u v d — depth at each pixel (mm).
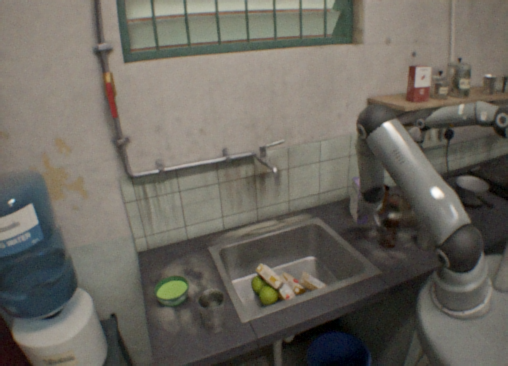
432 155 1651
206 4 1174
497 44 1581
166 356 820
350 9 1293
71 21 891
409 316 1282
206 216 1295
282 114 1267
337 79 1300
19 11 826
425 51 1411
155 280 1092
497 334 649
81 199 1103
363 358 1489
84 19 905
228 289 1030
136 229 1206
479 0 1425
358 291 994
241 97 1181
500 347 620
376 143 756
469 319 701
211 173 1234
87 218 1135
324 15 1281
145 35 1128
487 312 708
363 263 1107
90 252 1184
